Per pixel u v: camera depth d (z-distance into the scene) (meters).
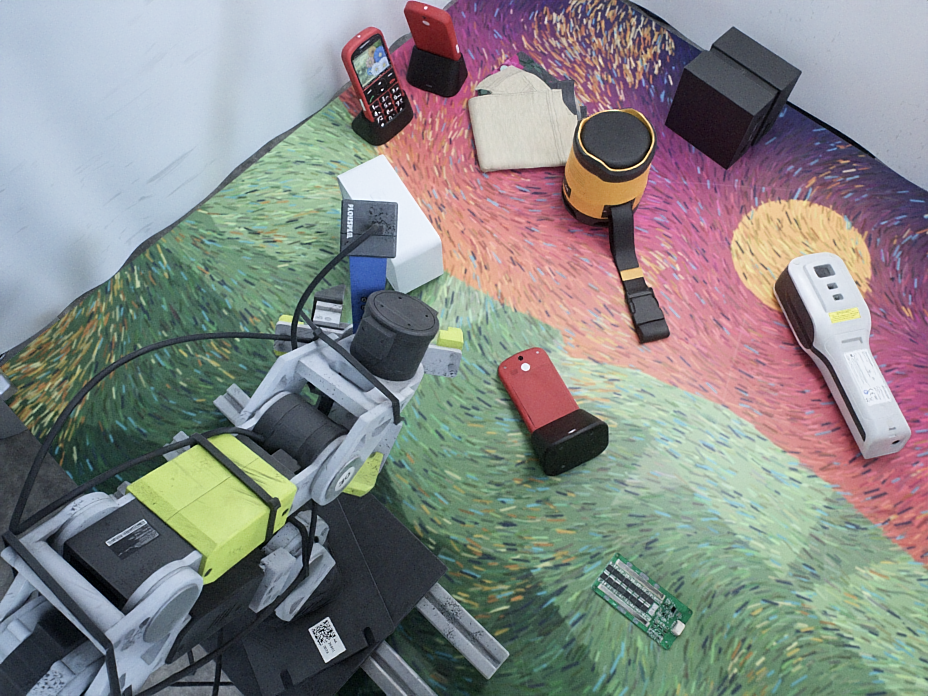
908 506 0.778
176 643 0.476
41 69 0.678
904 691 0.710
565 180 0.891
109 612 0.384
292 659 0.688
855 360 0.793
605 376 0.840
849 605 0.741
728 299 0.875
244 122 0.920
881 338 0.853
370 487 0.585
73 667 0.401
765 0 0.905
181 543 0.431
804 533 0.769
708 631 0.734
